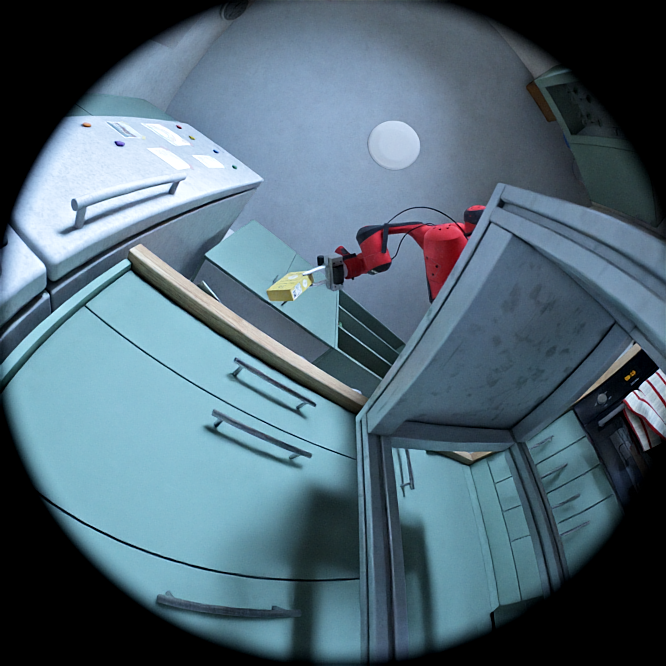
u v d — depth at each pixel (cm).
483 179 159.4
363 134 146.0
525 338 27.5
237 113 132.1
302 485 40.4
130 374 29.9
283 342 127.6
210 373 42.2
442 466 81.3
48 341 20.5
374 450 31.4
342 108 133.9
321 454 48.8
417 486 63.3
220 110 128.8
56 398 18.4
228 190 76.5
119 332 31.8
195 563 19.3
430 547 48.3
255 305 113.9
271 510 32.9
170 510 22.5
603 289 8.1
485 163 151.0
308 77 118.1
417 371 25.9
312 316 133.1
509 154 142.9
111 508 16.7
